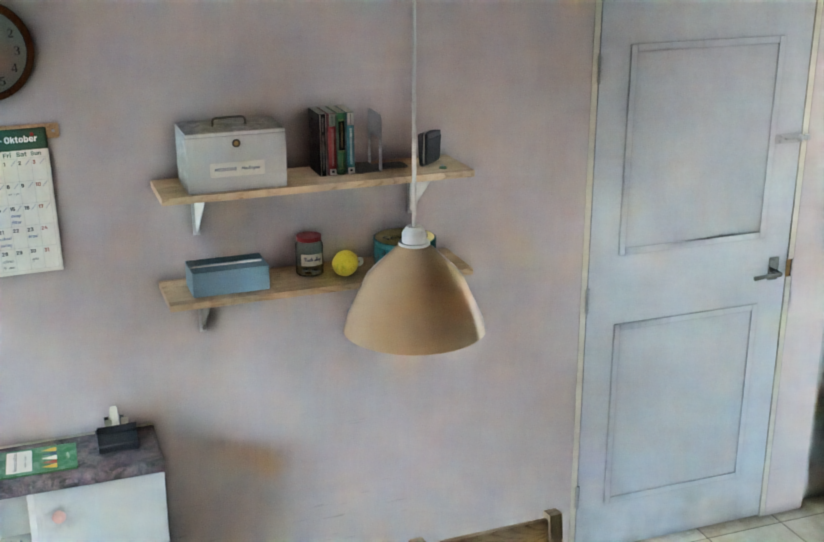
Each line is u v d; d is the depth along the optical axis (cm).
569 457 394.2
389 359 357.1
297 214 331.2
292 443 354.4
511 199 354.3
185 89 308.6
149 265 320.5
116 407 330.4
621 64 353.1
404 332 162.5
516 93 343.5
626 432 399.7
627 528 413.9
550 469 392.9
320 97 322.5
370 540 376.1
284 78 317.2
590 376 386.7
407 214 343.5
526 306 368.6
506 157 349.1
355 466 365.1
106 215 311.9
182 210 318.9
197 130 297.5
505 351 371.3
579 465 397.1
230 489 351.9
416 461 372.6
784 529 426.4
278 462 354.8
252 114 317.2
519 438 384.2
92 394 326.6
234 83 312.7
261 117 314.0
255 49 311.8
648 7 350.2
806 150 388.1
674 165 371.7
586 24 344.4
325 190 308.2
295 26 313.7
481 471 383.0
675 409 404.2
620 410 395.7
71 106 299.7
